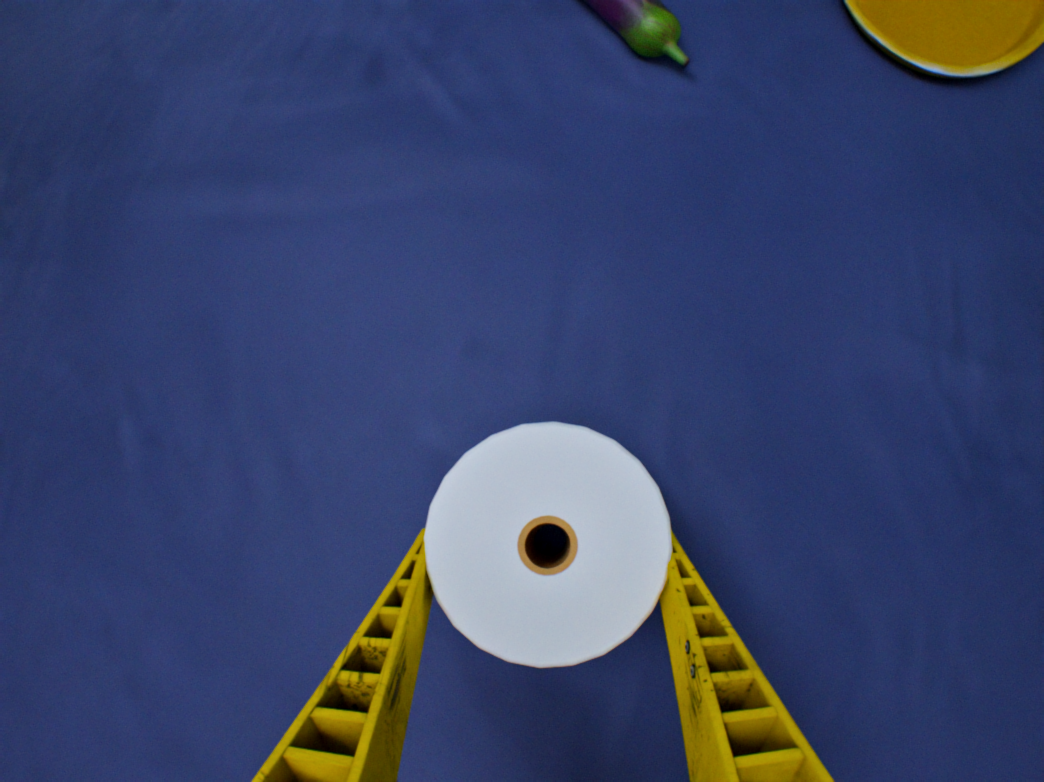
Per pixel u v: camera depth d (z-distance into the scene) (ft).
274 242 0.922
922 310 0.803
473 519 0.537
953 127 0.875
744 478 0.776
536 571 0.522
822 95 0.908
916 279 0.815
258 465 0.839
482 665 0.750
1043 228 0.814
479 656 0.753
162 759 0.742
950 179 0.851
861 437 0.770
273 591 0.795
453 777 0.714
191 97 1.036
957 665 0.675
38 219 1.014
